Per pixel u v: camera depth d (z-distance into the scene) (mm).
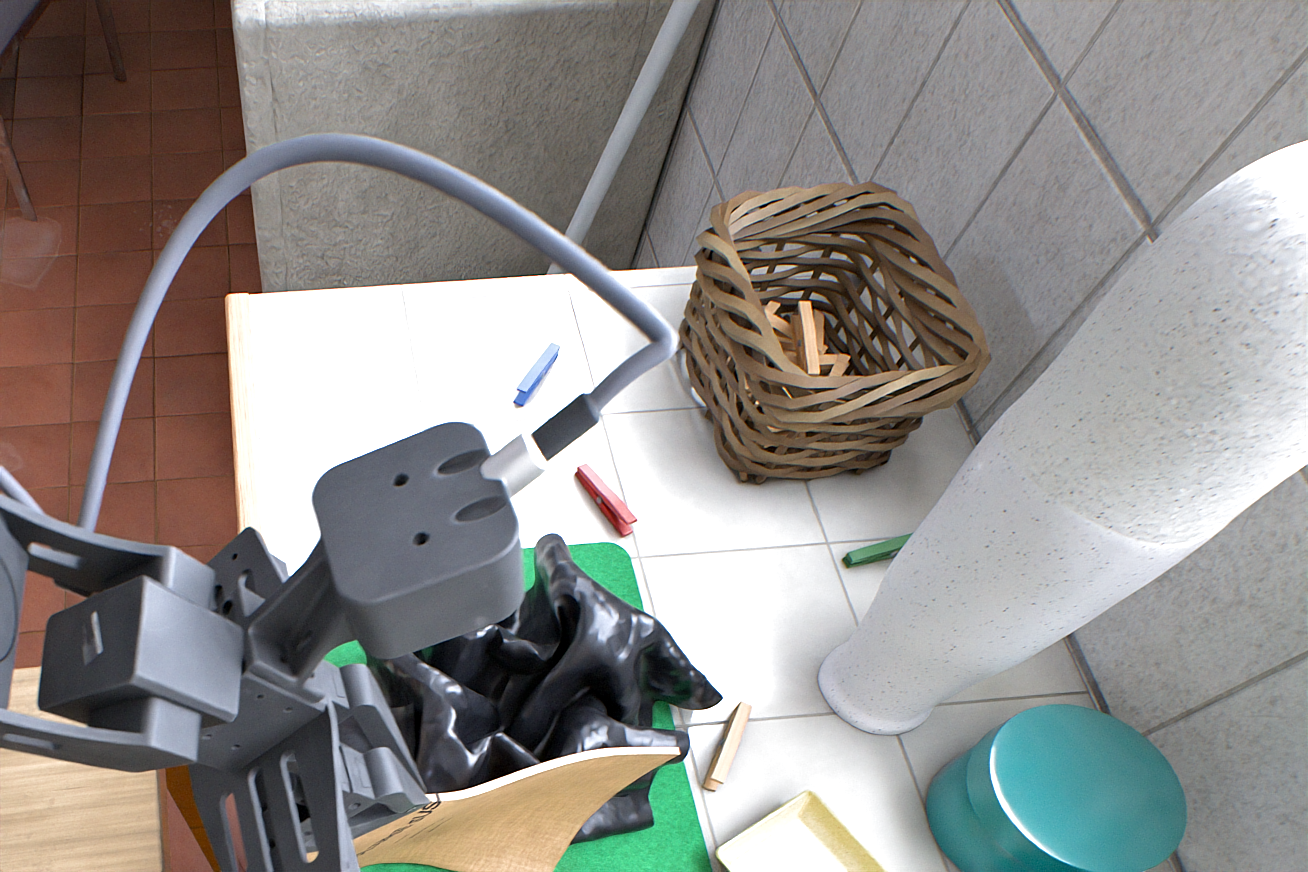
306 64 938
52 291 1969
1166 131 477
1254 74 432
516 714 527
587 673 481
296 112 981
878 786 528
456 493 187
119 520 1729
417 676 476
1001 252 593
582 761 385
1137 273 314
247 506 604
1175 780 463
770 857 505
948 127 629
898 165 683
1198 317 291
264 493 611
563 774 404
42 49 2308
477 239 1144
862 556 580
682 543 595
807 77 786
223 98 2231
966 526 401
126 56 2298
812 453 584
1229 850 479
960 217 626
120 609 193
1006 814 456
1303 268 269
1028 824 454
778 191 582
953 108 623
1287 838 449
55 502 1745
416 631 197
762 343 535
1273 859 457
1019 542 380
